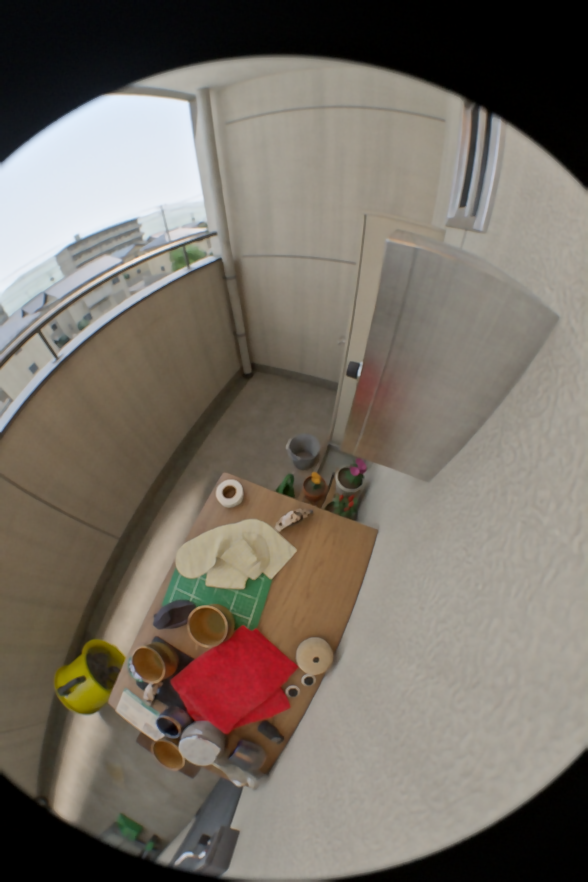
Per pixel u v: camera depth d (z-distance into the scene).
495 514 0.149
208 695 0.344
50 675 0.690
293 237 1.002
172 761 0.224
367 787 0.072
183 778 0.548
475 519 0.178
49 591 0.791
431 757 0.059
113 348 0.872
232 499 0.584
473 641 0.108
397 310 0.161
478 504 0.181
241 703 0.340
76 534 0.964
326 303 1.339
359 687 0.230
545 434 0.104
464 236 0.259
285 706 0.348
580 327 0.056
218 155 0.547
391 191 0.567
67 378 0.709
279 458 1.667
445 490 0.267
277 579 0.507
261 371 2.149
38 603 0.711
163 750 0.245
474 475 0.204
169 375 1.312
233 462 1.669
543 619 0.061
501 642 0.082
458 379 0.183
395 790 0.052
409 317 0.161
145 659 0.379
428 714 0.097
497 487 0.156
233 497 0.587
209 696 0.343
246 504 0.603
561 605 0.053
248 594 0.489
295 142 0.441
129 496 1.319
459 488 0.230
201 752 0.225
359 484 0.984
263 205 0.848
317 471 1.545
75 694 0.562
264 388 2.038
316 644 0.379
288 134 0.397
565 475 0.079
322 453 1.588
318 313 1.429
